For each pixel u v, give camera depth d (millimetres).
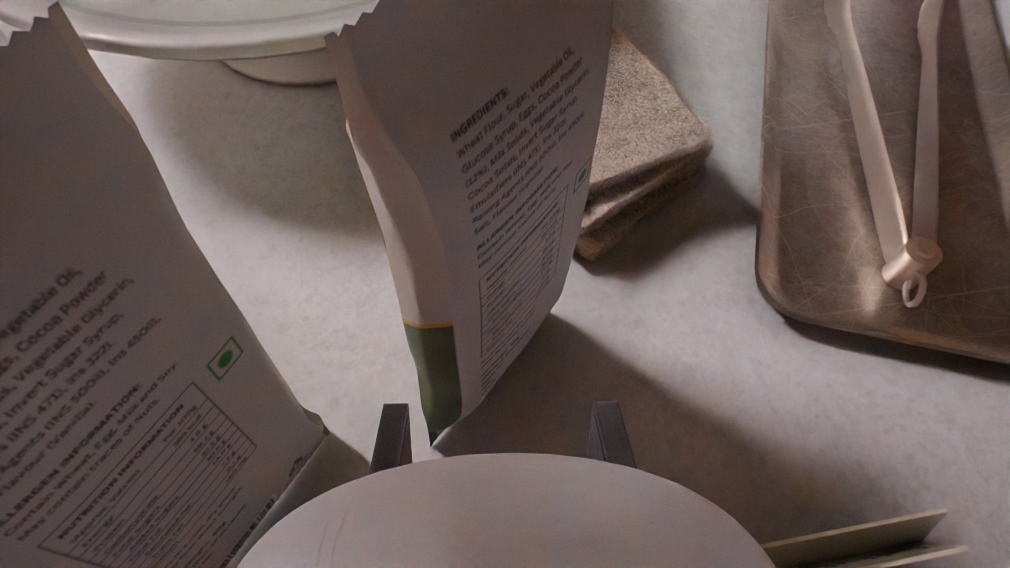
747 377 268
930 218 294
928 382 268
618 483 76
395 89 106
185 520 158
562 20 132
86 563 133
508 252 157
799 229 307
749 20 400
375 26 98
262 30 240
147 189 112
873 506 240
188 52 238
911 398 264
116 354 115
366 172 123
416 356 192
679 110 296
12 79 92
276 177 325
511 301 181
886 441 254
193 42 236
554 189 161
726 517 81
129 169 108
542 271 191
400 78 107
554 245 187
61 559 126
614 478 77
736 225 312
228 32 240
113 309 110
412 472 78
